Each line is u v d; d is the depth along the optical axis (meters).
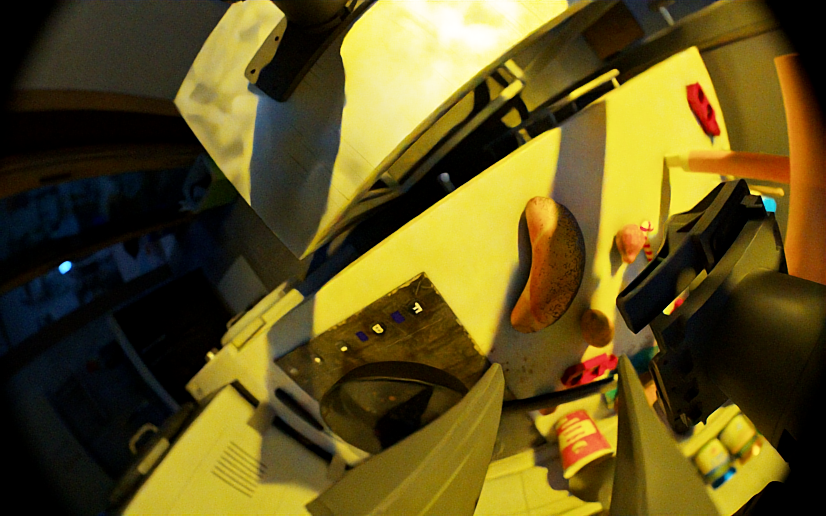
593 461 0.221
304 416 0.335
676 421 0.051
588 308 0.227
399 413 0.302
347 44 0.143
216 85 0.158
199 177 0.887
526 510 0.238
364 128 0.168
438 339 0.252
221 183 0.892
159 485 0.105
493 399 0.074
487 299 0.235
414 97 0.156
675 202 0.167
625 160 0.168
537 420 0.303
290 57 0.140
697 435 0.115
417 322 0.247
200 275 1.378
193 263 1.368
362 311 0.250
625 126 0.155
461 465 0.054
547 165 0.185
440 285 0.236
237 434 0.299
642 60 0.209
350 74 0.153
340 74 0.153
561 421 0.290
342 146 0.174
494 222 0.209
